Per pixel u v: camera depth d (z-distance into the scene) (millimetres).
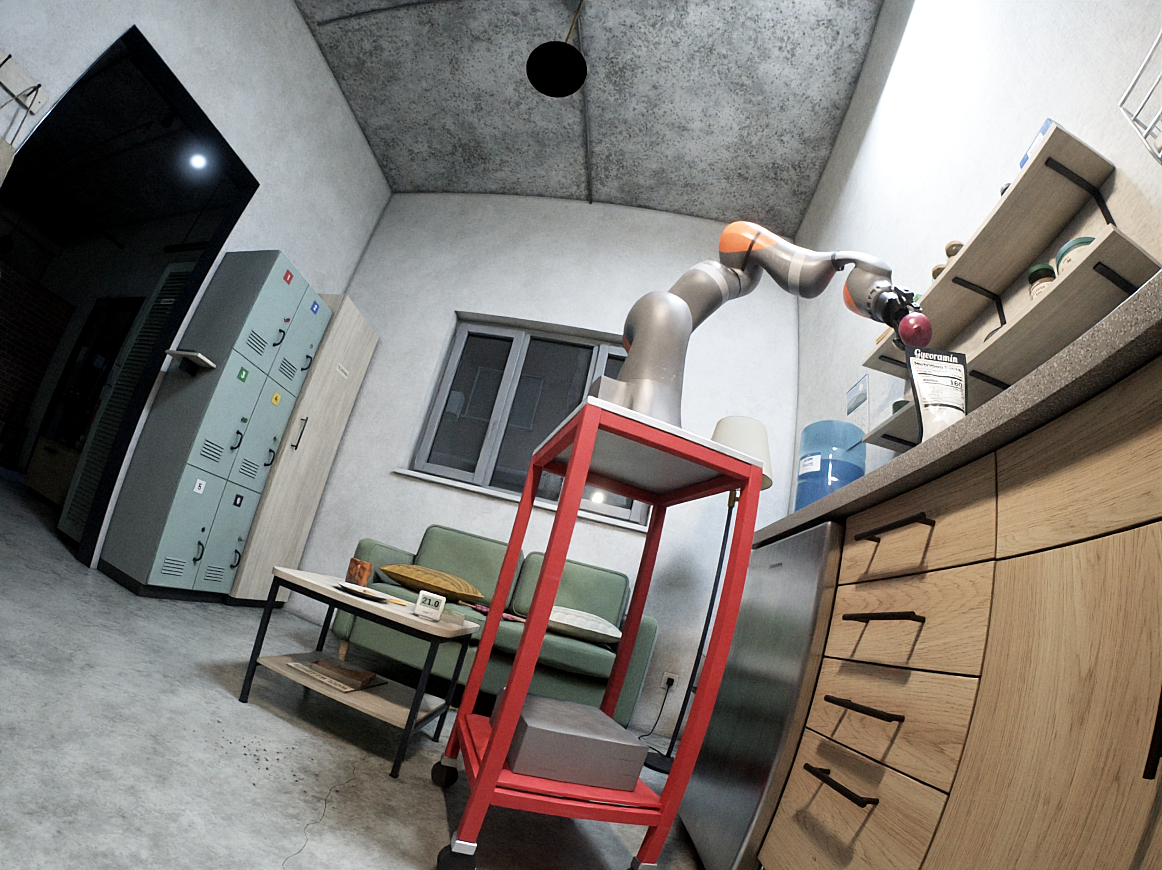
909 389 1251
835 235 1971
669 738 2179
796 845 549
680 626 2347
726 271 1117
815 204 2261
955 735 323
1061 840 116
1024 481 309
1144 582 121
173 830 575
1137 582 130
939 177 953
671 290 1175
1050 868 111
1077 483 224
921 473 513
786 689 772
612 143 2606
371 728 1400
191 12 1465
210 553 2243
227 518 2319
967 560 396
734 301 2724
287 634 2311
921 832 304
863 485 674
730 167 2415
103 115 3015
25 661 842
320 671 1335
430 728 1568
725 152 2323
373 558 2070
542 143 2795
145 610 1723
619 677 1181
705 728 770
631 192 2967
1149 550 121
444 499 2865
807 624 773
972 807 247
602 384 1062
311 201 2838
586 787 795
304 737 1162
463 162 3173
